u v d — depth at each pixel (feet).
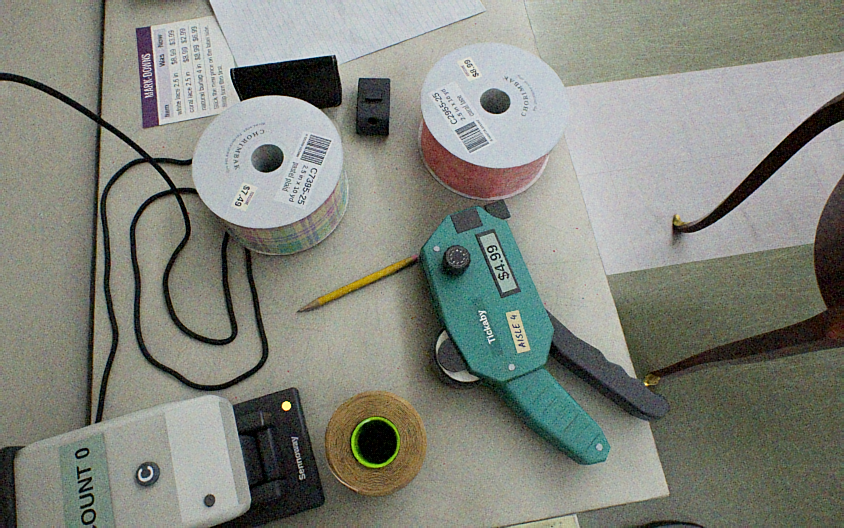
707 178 4.999
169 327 1.527
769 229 4.832
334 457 1.084
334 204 1.528
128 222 1.635
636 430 1.453
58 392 1.382
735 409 4.287
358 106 1.703
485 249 1.473
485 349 1.384
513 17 1.930
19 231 1.321
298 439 1.382
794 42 5.558
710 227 4.829
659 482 1.409
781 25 5.632
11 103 1.366
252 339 1.520
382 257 1.611
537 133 1.515
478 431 1.446
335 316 1.547
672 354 4.431
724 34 5.581
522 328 1.403
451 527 1.365
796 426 4.250
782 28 5.618
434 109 1.536
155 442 0.832
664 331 4.496
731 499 4.059
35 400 1.288
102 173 1.690
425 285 1.583
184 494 0.811
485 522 1.370
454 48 1.878
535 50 1.882
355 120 1.771
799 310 4.578
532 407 1.352
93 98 1.816
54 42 1.617
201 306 1.550
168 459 0.823
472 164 1.507
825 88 5.367
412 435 1.100
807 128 3.245
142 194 1.667
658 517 4.008
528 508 1.383
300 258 1.605
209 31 1.883
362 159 1.722
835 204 2.661
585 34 5.548
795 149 3.389
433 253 1.471
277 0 1.936
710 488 4.083
